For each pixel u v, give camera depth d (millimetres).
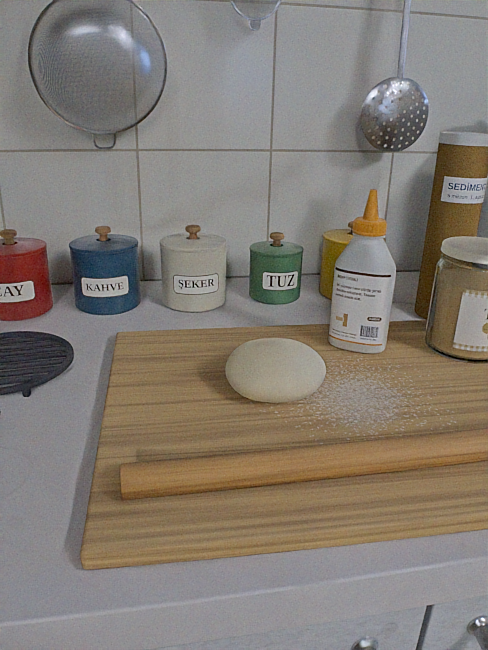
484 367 561
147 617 309
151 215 817
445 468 404
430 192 884
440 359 577
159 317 712
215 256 710
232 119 783
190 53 739
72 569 329
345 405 486
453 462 400
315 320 714
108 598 310
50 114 737
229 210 835
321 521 351
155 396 494
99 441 429
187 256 697
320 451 382
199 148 791
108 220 808
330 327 595
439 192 664
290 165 825
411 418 468
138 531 339
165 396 494
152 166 789
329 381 527
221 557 338
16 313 683
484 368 559
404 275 908
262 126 795
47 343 600
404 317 731
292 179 834
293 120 800
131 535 336
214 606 315
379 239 545
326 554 345
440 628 397
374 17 763
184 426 450
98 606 305
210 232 843
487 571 349
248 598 318
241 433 442
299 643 374
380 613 377
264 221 852
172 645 323
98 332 663
